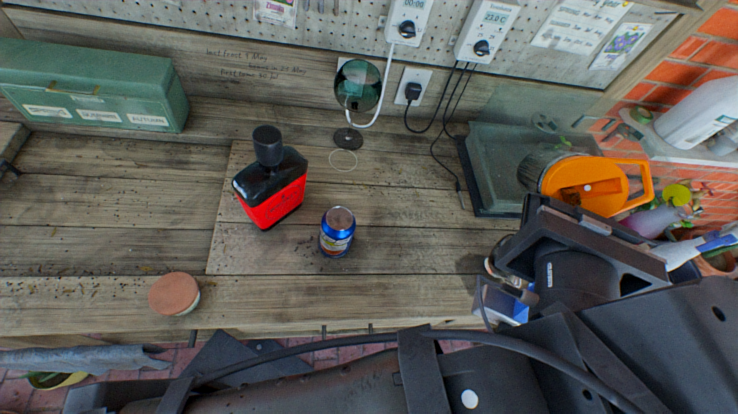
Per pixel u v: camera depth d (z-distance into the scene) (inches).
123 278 21.14
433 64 30.37
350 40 27.40
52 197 24.06
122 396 7.49
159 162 27.41
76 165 25.75
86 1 23.34
